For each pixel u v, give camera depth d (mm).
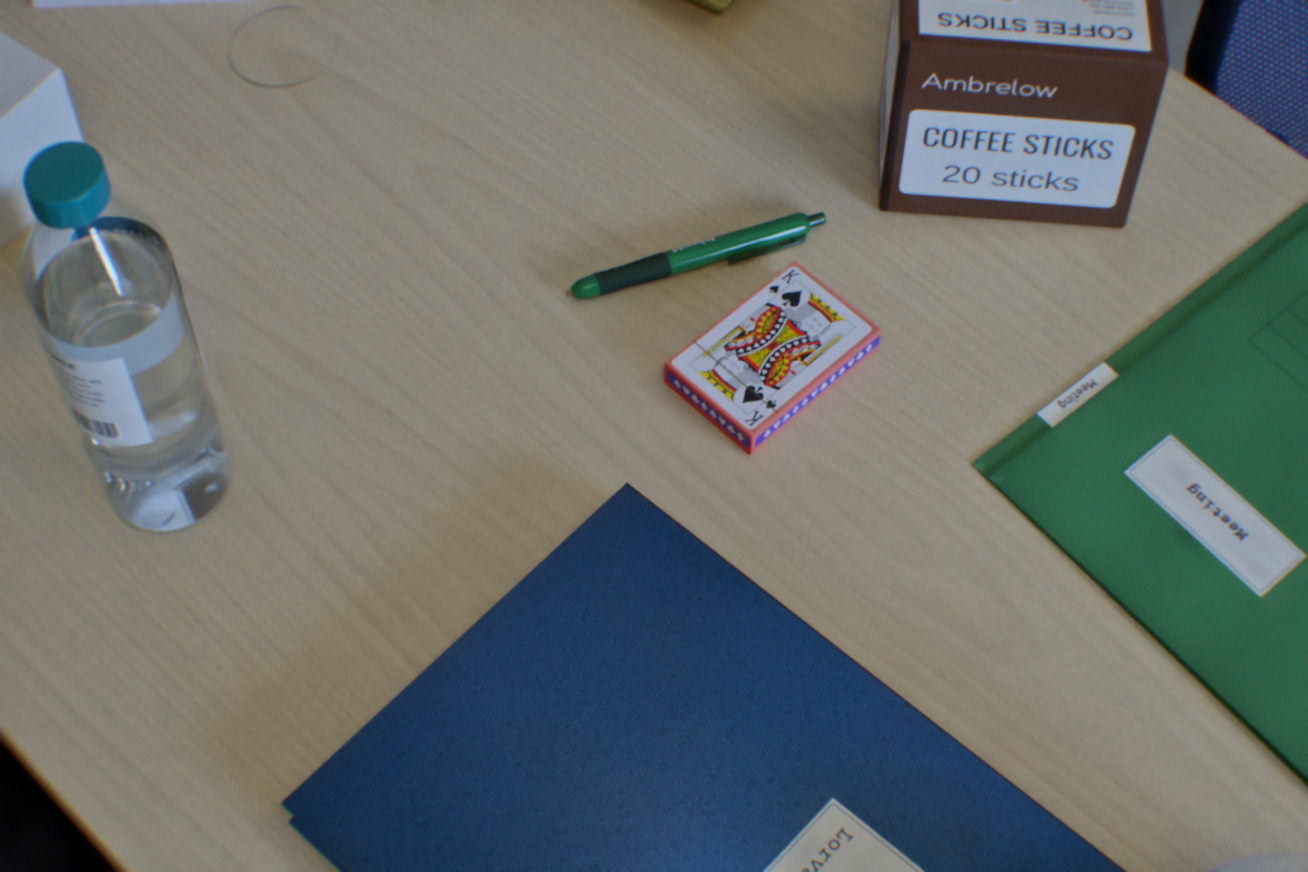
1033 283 1039
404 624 930
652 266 1028
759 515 963
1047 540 956
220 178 1074
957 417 994
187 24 1137
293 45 1127
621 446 984
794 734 878
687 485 972
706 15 1141
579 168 1078
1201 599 933
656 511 938
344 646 924
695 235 1054
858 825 854
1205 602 932
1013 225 1060
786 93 1109
